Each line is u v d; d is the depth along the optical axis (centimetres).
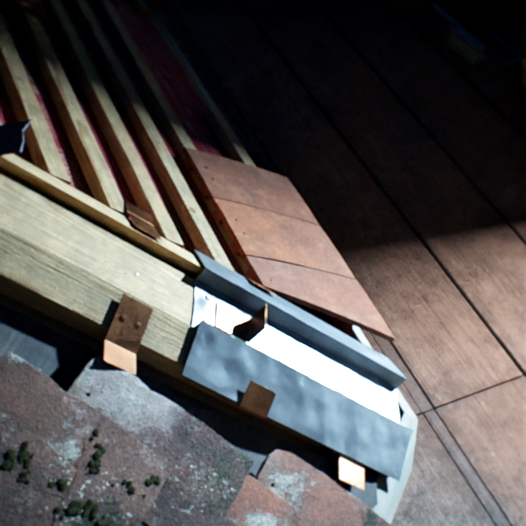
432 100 284.5
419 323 224.2
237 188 184.4
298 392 145.4
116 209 147.8
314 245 182.5
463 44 298.4
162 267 143.9
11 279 124.7
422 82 291.0
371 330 168.8
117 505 117.1
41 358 126.8
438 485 193.7
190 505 123.0
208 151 201.2
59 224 134.8
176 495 122.7
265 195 188.7
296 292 163.6
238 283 149.6
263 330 143.9
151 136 182.7
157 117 200.3
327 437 147.2
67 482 113.9
